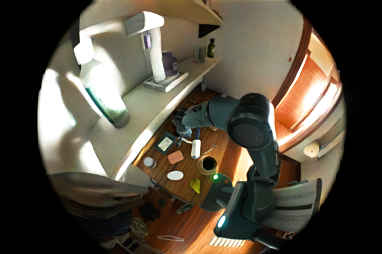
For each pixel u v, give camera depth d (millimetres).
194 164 521
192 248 391
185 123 269
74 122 114
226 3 275
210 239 508
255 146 133
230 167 1255
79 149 136
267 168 148
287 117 1594
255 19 291
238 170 1215
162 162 518
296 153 912
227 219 192
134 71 275
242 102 145
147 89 296
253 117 107
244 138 139
